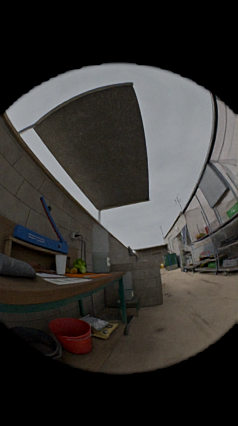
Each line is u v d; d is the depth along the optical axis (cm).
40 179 74.3
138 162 136.0
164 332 42.4
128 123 79.3
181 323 47.2
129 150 116.6
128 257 505.4
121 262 338.2
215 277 128.9
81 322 37.9
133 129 87.1
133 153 121.2
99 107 56.1
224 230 158.1
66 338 15.2
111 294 151.0
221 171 136.4
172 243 691.5
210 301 58.5
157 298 128.1
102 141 100.8
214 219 216.9
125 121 76.7
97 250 179.6
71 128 74.7
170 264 546.1
